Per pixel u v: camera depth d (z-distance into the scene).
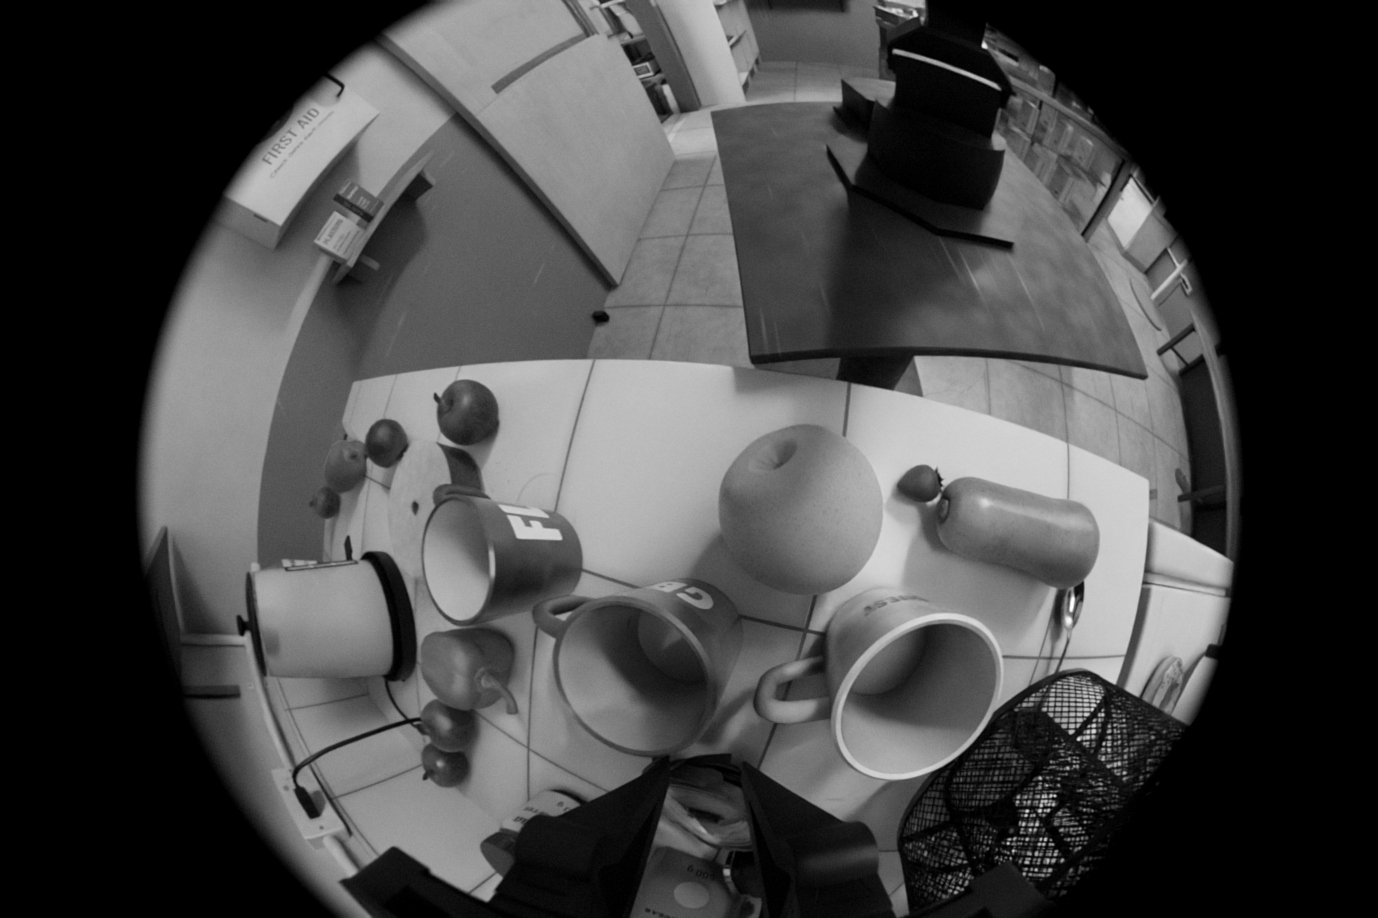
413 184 0.373
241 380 0.206
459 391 0.251
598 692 0.165
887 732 0.134
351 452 0.354
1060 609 0.147
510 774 0.257
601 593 0.249
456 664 0.209
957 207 0.168
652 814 0.086
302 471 0.394
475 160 0.511
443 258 0.591
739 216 0.231
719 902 0.136
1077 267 0.131
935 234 0.182
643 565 0.242
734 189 0.237
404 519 0.276
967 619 0.101
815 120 0.227
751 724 0.207
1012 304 0.160
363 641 0.247
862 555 0.144
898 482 0.191
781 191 0.224
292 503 0.374
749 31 1.030
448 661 0.209
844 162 0.202
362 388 0.447
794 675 0.177
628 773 0.225
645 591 0.159
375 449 0.300
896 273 0.191
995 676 0.093
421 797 0.230
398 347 0.569
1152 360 0.473
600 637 0.184
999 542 0.140
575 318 1.162
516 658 0.265
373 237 0.386
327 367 0.406
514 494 0.283
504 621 0.273
